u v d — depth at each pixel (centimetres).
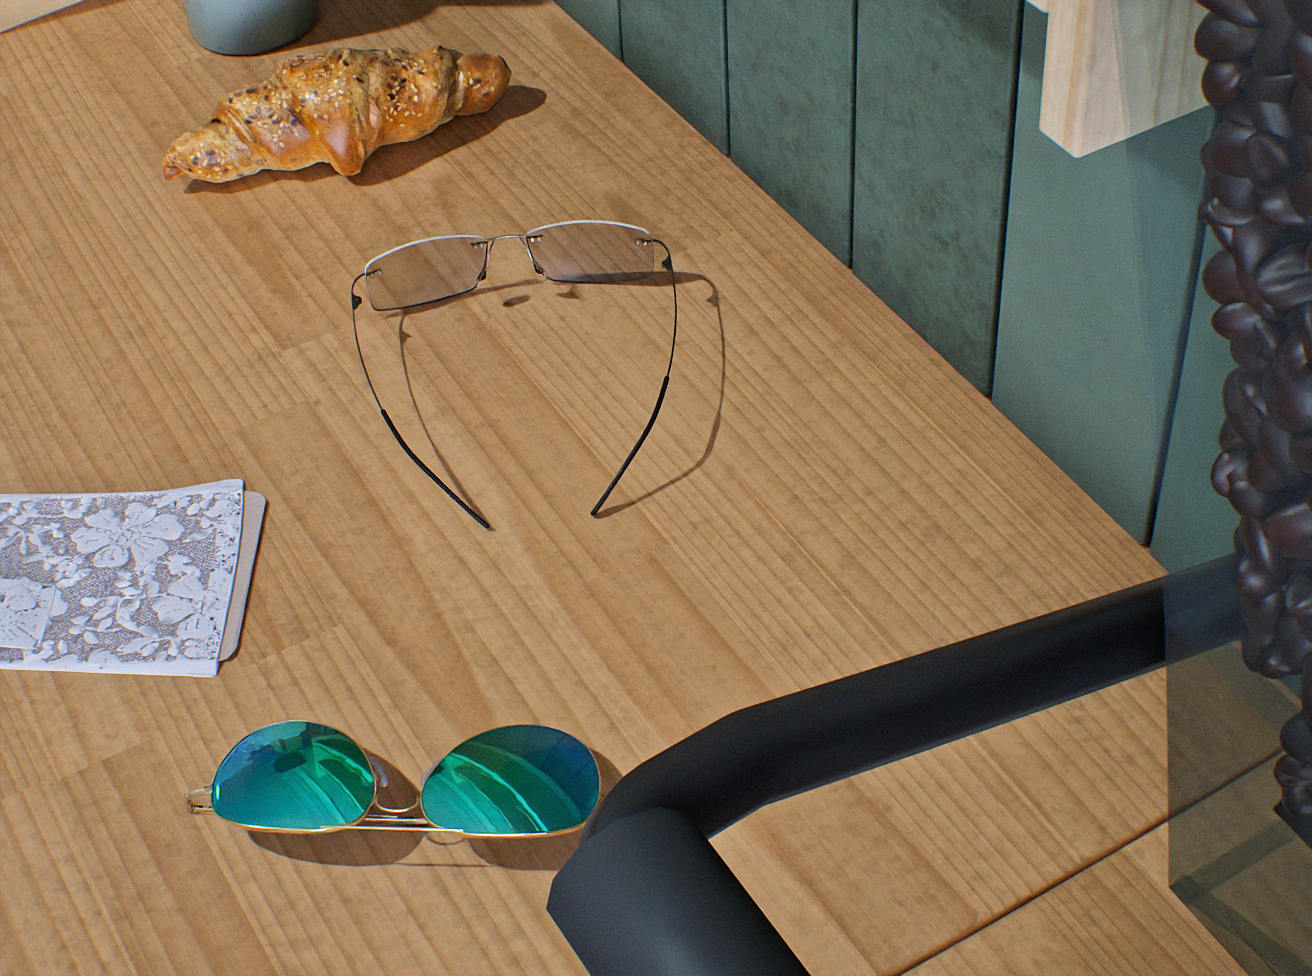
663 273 87.1
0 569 76.2
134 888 65.7
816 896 64.2
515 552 75.8
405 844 66.6
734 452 79.0
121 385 83.8
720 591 73.9
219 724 70.6
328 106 90.8
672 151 93.4
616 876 19.8
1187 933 62.3
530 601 74.0
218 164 91.9
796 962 19.3
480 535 76.5
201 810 67.7
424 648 72.7
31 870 66.4
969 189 74.9
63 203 93.4
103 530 77.4
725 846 65.8
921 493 76.9
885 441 79.0
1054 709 69.1
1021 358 76.3
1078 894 63.6
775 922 63.6
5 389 84.1
